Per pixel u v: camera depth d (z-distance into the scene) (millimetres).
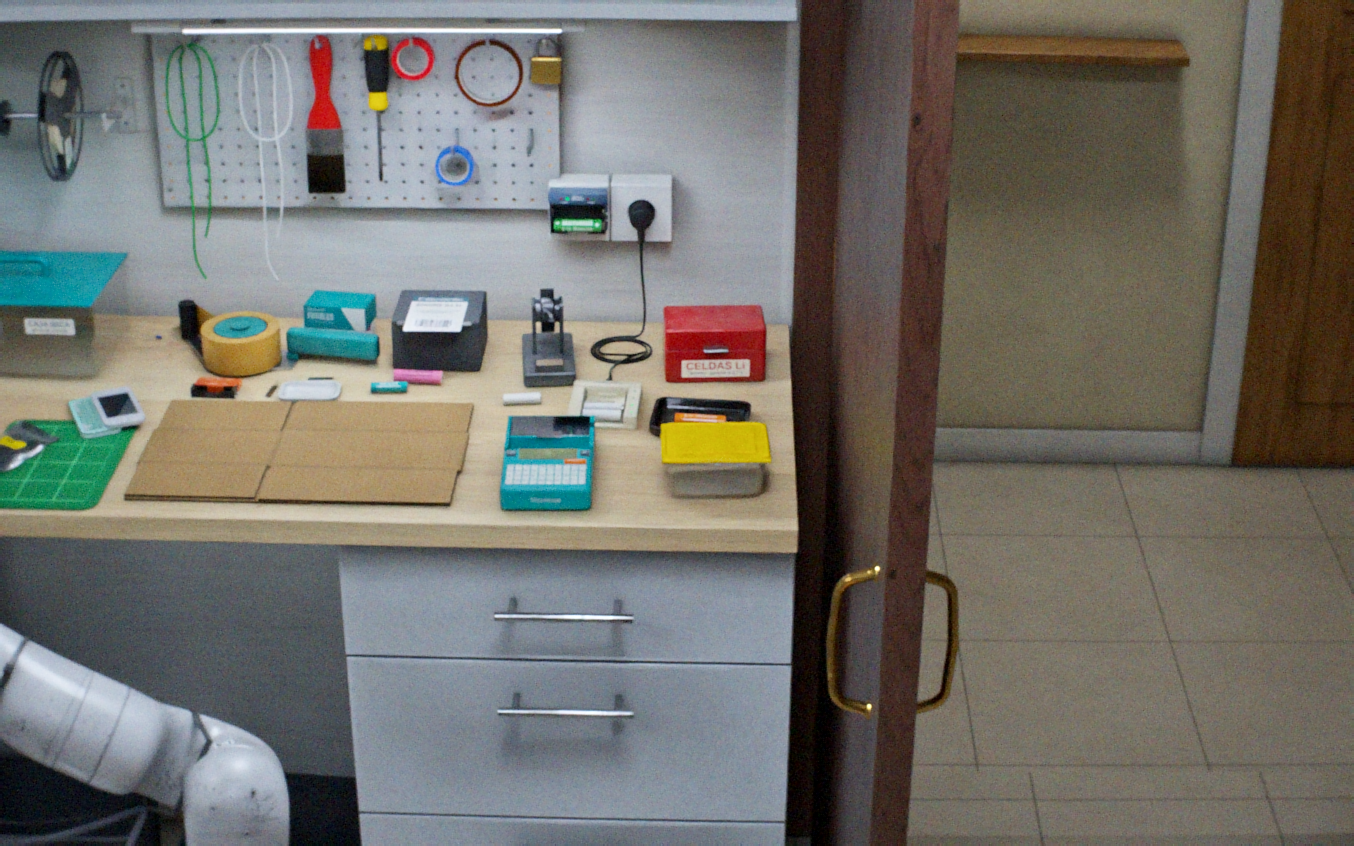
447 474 2759
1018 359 4669
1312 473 4718
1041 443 4740
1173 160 4466
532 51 3004
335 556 3381
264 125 3059
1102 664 4043
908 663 2107
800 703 3467
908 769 2160
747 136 3073
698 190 3109
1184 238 4540
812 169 3083
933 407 1988
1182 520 4532
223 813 1428
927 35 1839
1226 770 3738
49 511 2679
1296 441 4710
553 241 3148
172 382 3009
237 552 3383
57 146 2950
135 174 3118
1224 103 4410
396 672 2796
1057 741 3822
